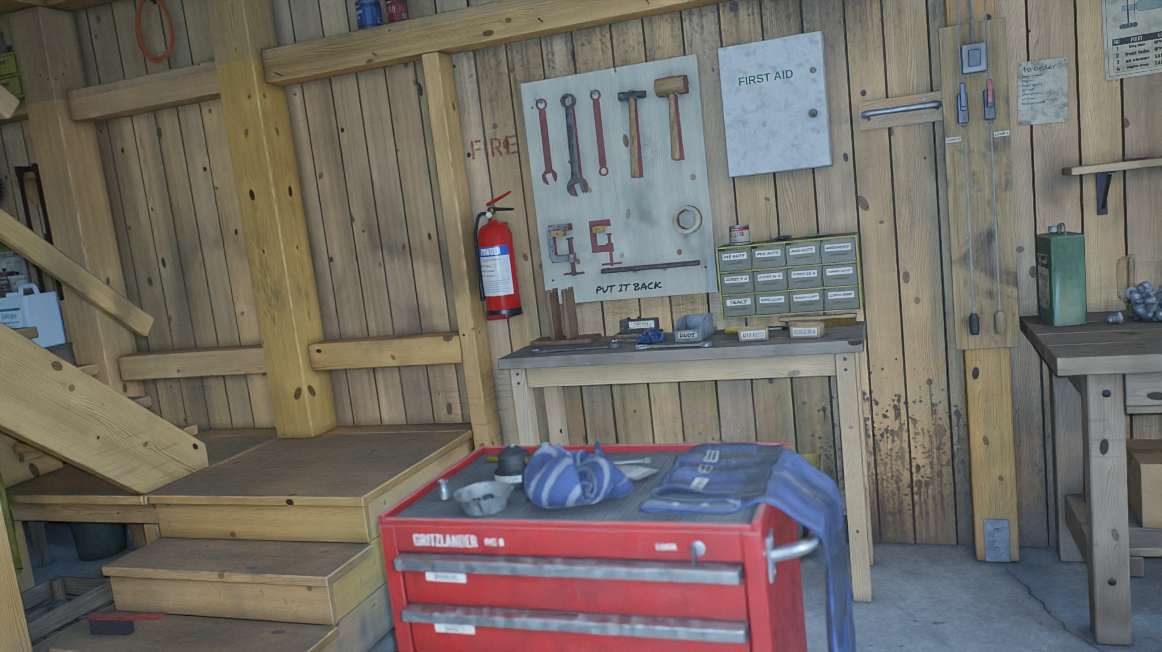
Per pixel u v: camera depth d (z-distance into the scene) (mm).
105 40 4218
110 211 4373
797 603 1821
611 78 3383
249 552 3077
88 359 4334
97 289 3183
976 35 2837
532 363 3161
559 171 3518
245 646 2746
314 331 4010
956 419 3211
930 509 3298
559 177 3522
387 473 3235
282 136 3882
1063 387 2961
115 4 4161
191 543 3242
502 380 3810
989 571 3047
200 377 4373
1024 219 3026
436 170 3745
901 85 3085
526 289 3700
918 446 3274
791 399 3403
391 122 3779
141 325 3357
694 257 3393
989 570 3055
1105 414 2414
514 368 3189
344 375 4084
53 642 3016
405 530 1683
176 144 4180
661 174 3382
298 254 3936
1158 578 2863
